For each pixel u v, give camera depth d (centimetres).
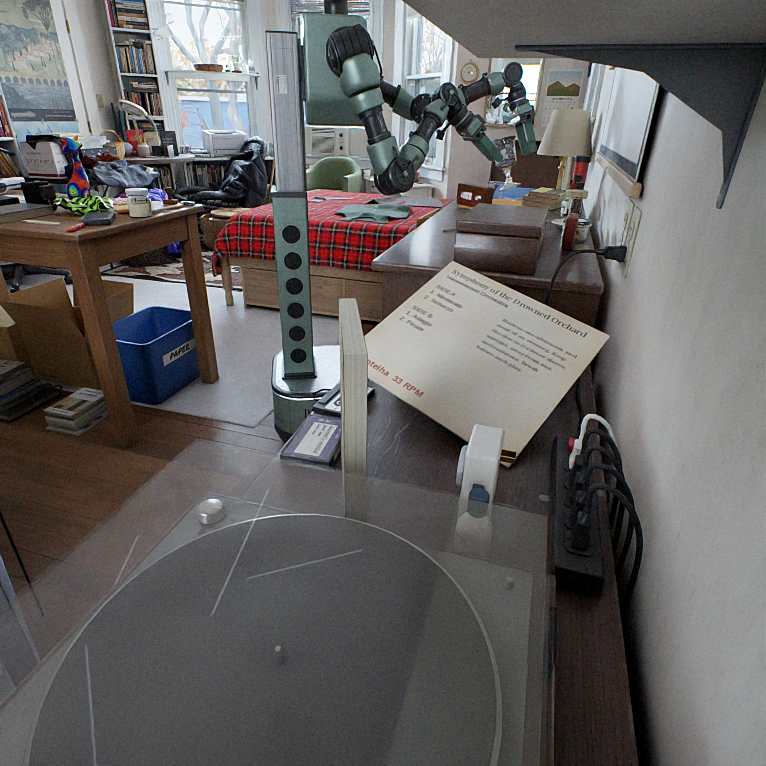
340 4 145.8
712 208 50.3
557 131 219.8
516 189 354.6
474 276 93.7
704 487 40.9
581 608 49.8
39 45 429.5
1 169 388.1
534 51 47.3
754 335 36.4
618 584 62.2
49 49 438.3
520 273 104.8
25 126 429.3
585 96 410.3
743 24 34.2
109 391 183.3
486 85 173.1
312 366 191.7
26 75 423.2
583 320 105.2
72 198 192.9
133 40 479.9
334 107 148.5
